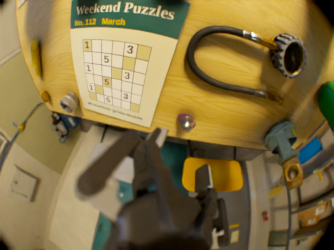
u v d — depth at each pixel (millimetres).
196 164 600
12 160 437
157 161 79
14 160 468
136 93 204
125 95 211
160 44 132
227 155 1785
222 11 82
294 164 114
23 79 536
